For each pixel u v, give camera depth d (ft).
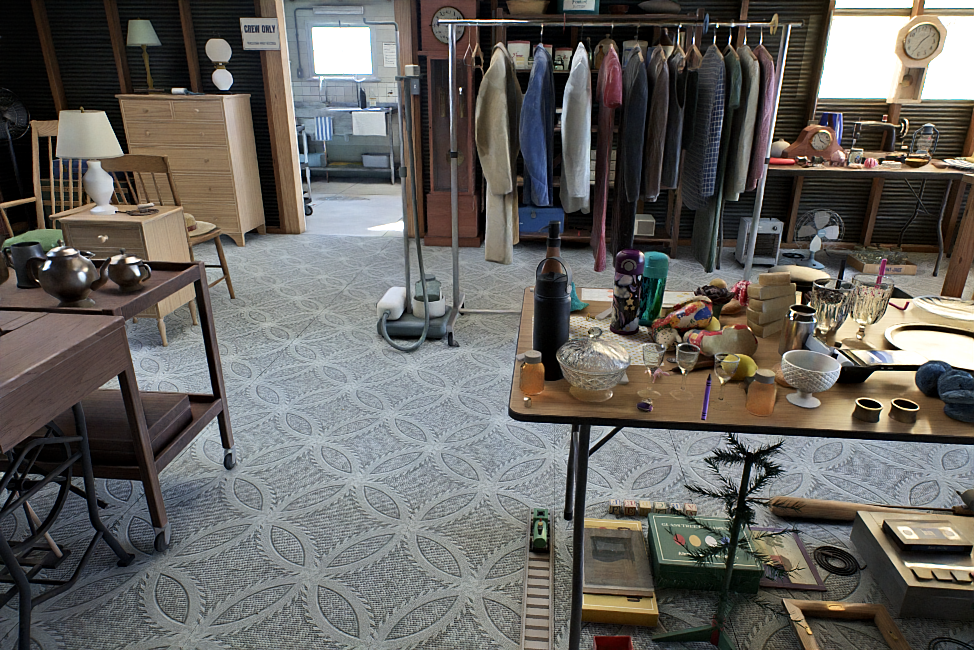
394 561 6.042
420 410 8.746
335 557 6.085
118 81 17.337
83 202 16.740
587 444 4.671
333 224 19.366
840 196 16.761
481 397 9.111
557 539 6.345
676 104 9.165
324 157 26.522
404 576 5.863
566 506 6.568
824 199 16.832
